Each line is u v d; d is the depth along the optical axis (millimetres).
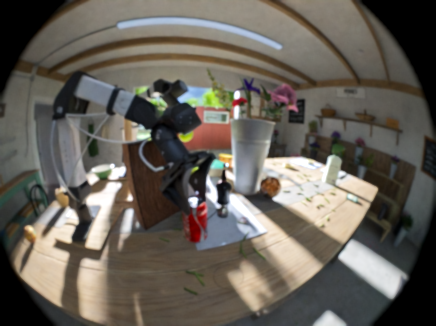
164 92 521
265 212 466
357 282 429
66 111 168
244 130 486
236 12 812
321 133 2591
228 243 325
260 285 201
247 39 1401
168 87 491
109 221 338
